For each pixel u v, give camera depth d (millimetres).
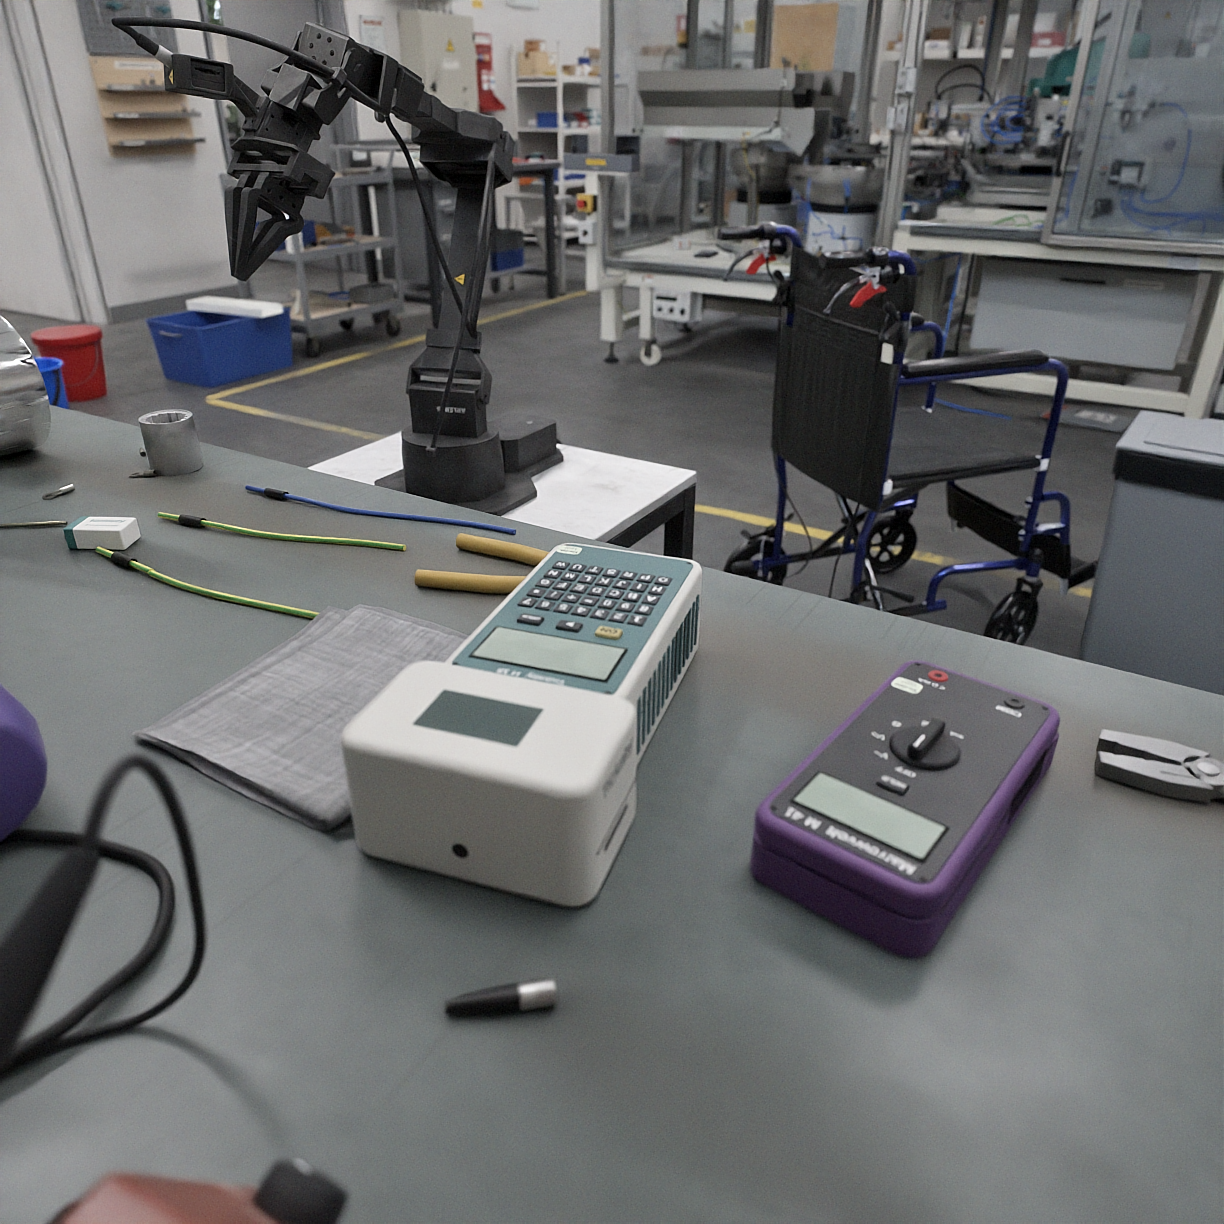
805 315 2083
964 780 425
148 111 5563
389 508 802
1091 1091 330
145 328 5597
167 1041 347
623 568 562
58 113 5191
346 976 373
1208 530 1988
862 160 4816
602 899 409
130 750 503
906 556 2678
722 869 426
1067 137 3409
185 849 281
